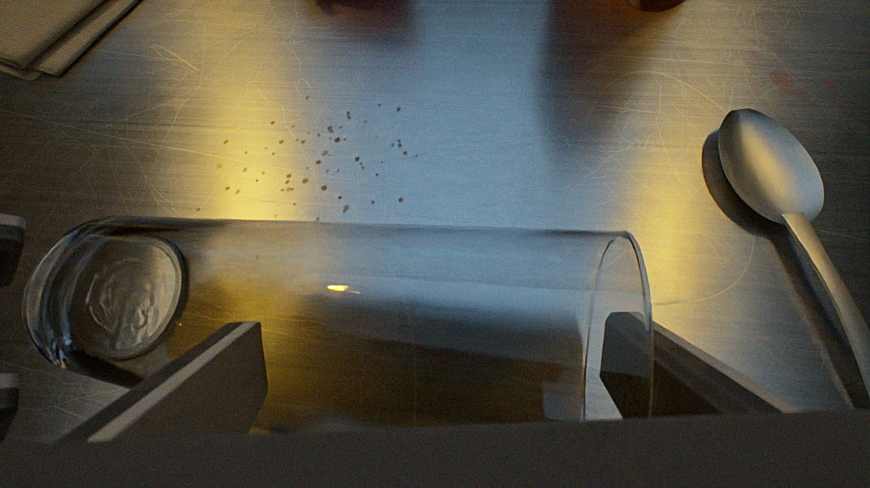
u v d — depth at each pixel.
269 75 0.234
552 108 0.214
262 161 0.208
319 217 0.192
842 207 0.181
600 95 0.216
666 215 0.183
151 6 0.268
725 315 0.163
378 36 0.245
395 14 0.253
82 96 0.234
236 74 0.236
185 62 0.243
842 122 0.201
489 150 0.204
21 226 0.099
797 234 0.168
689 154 0.197
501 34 0.240
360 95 0.224
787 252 0.173
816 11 0.236
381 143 0.209
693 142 0.200
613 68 0.224
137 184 0.205
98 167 0.211
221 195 0.200
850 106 0.205
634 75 0.221
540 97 0.217
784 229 0.178
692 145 0.199
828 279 0.158
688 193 0.188
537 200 0.190
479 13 0.249
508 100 0.218
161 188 0.203
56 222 0.197
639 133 0.204
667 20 0.239
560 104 0.215
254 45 0.246
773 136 0.191
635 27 0.237
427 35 0.243
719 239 0.177
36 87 0.239
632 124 0.207
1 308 0.179
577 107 0.213
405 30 0.246
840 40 0.225
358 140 0.211
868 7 0.235
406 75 0.229
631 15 0.242
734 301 0.165
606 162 0.197
